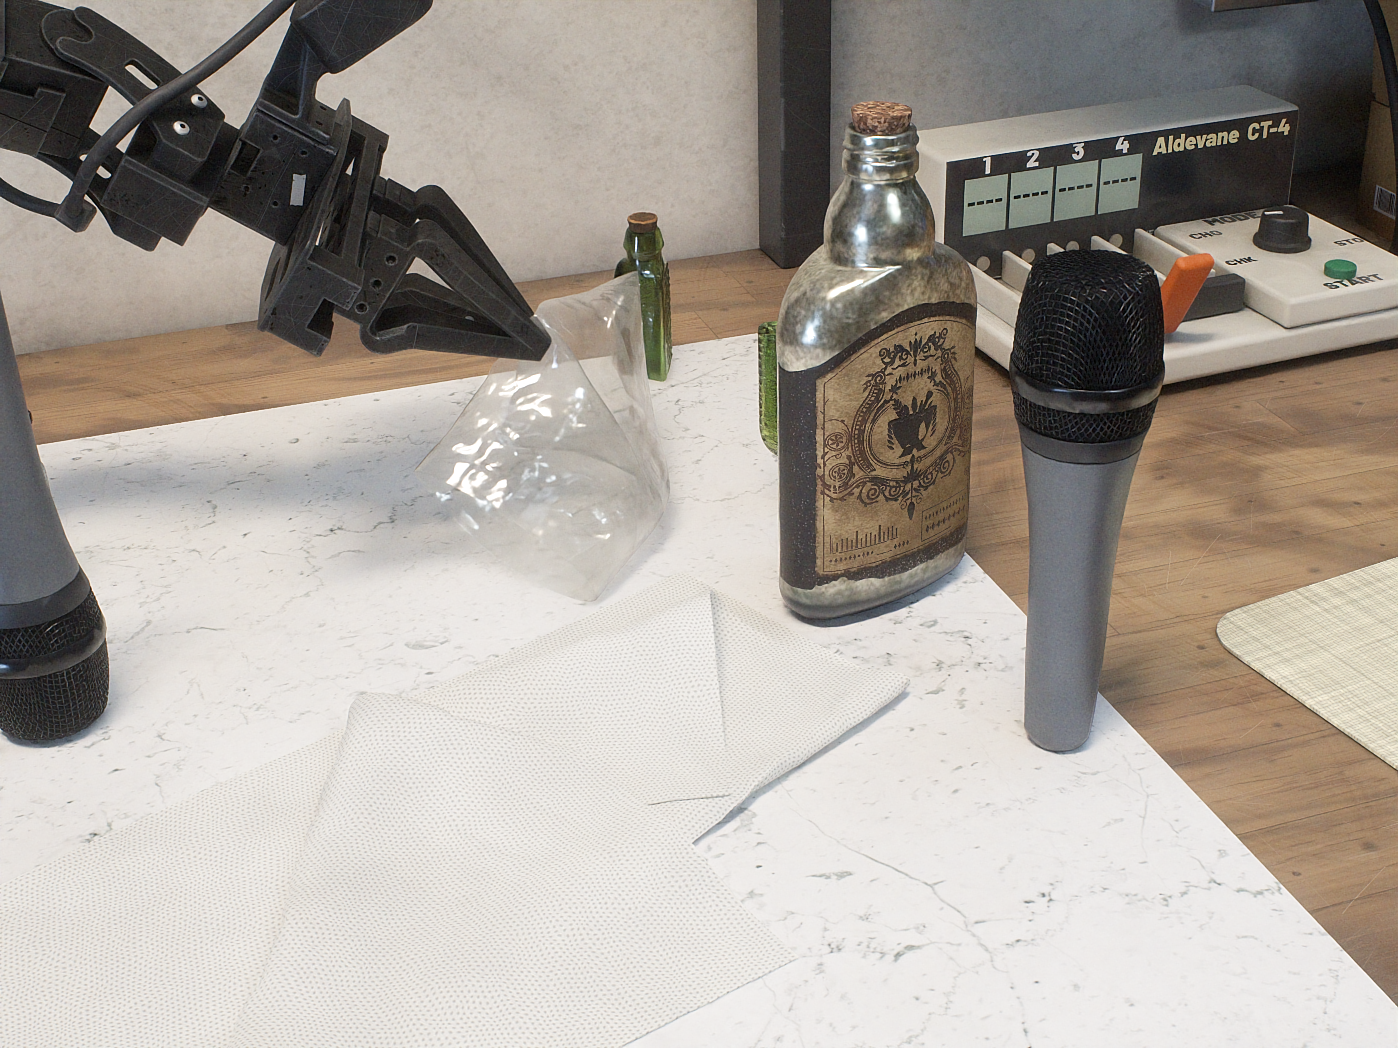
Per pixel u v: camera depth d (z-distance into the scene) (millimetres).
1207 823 650
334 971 580
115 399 978
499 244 1100
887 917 612
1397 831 647
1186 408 941
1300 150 1248
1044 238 1028
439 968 582
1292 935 599
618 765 681
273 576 811
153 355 1027
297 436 930
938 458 754
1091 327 599
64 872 638
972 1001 577
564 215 1105
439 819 651
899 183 699
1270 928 603
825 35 1059
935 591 788
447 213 781
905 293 710
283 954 582
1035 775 676
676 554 820
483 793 662
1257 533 830
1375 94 1124
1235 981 582
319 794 674
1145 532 833
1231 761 685
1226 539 826
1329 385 960
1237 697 720
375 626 774
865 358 712
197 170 716
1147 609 777
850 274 705
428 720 679
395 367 1005
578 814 655
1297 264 996
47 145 734
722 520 846
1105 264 612
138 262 1038
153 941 607
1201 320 975
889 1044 562
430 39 1036
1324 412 933
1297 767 681
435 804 655
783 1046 563
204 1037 569
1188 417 932
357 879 620
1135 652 749
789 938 604
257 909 620
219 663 752
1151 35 1176
